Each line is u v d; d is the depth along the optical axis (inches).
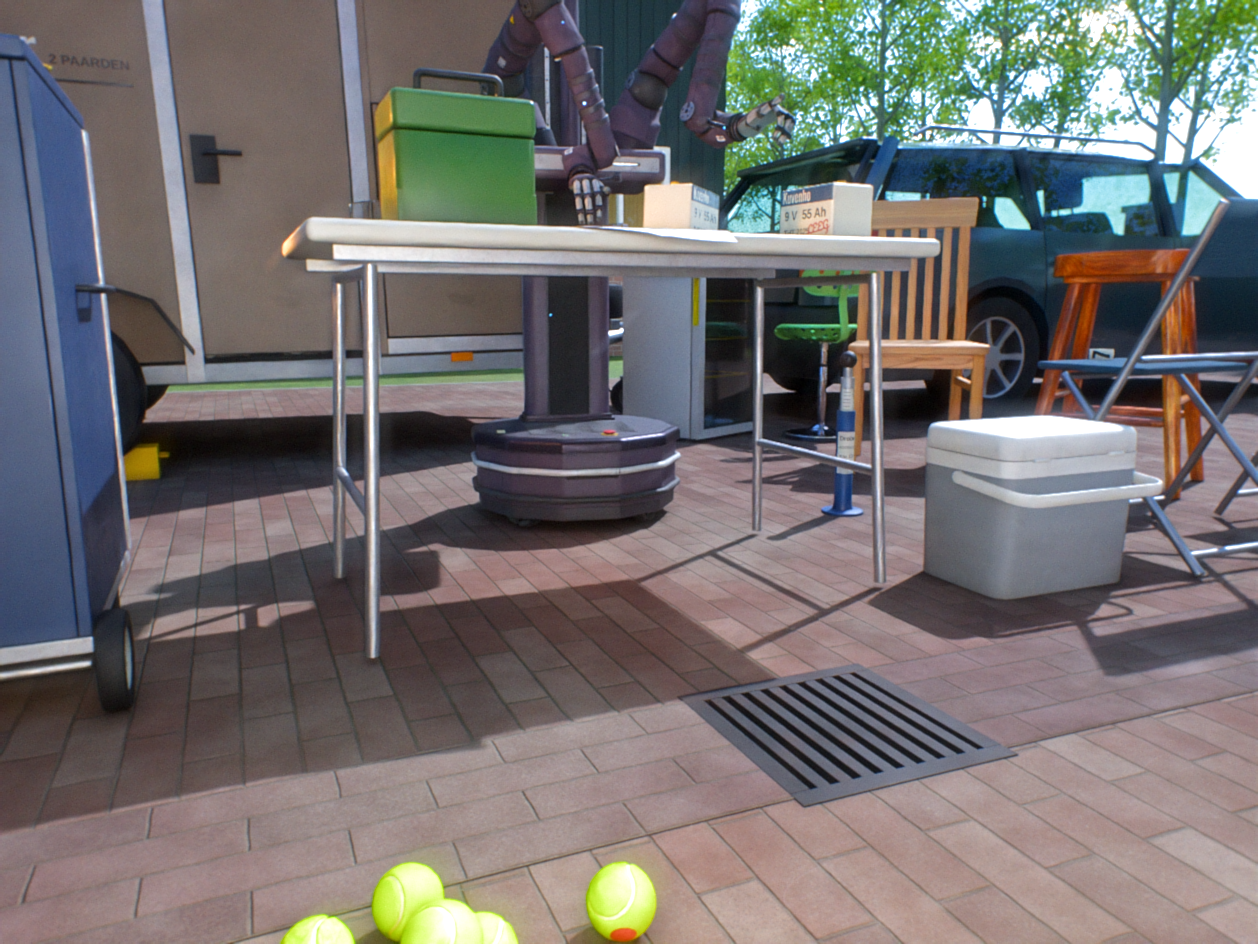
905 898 36.88
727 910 36.08
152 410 208.54
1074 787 45.42
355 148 134.94
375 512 59.47
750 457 143.61
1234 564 84.42
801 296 180.95
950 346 122.63
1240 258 78.81
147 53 123.40
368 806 43.44
